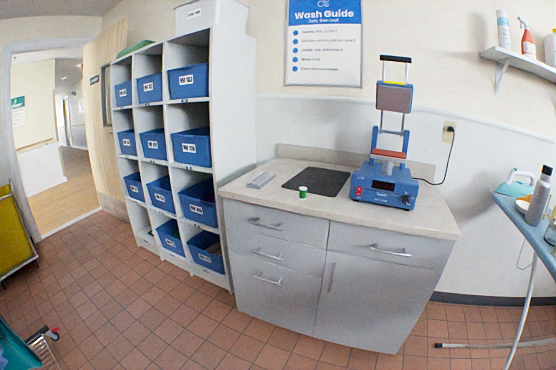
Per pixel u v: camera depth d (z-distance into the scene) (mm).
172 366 863
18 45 905
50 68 2430
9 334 214
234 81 1141
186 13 976
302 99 1246
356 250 786
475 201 1020
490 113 860
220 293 1434
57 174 3071
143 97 1232
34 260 1165
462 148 983
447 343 937
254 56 1259
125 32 1426
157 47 1116
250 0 1158
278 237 902
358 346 942
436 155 1056
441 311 1184
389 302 798
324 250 838
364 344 923
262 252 962
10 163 1162
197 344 1030
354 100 1138
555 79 538
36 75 2193
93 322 967
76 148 6484
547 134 706
